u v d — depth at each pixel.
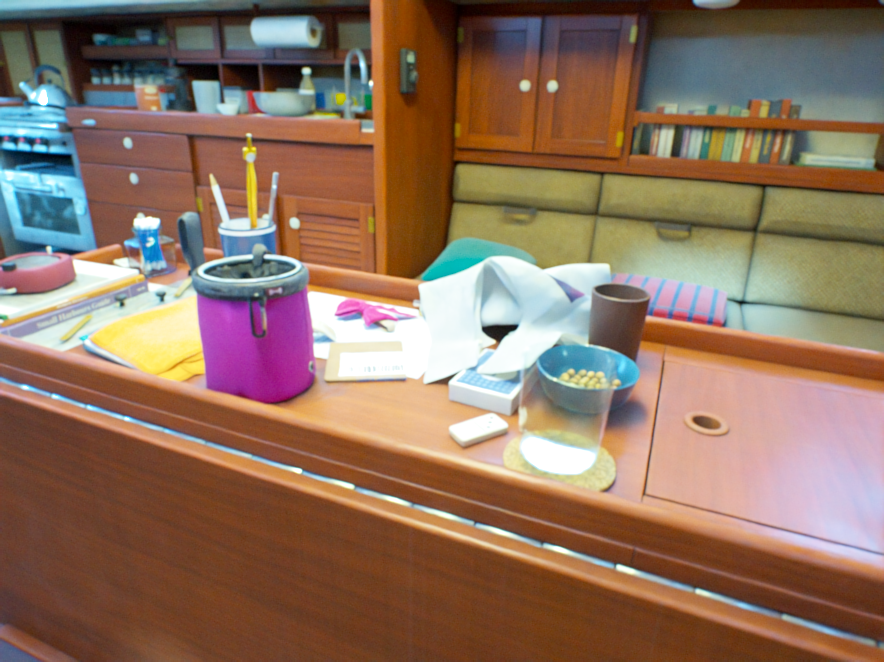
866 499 0.437
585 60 1.830
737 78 1.919
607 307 0.604
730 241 1.826
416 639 0.474
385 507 0.444
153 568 0.596
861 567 0.335
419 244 1.971
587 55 1.823
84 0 2.091
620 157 1.902
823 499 0.436
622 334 0.610
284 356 0.536
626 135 1.872
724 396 0.582
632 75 1.804
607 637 0.396
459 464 0.421
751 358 0.664
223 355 0.522
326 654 0.531
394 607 0.470
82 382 0.565
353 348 0.653
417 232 1.939
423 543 0.432
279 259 0.585
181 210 1.994
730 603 0.368
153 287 0.842
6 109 2.231
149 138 1.937
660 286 1.718
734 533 0.359
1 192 2.445
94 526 0.613
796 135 1.900
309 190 1.786
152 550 0.584
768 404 0.569
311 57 2.156
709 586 0.374
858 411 0.560
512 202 2.057
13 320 0.658
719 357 0.668
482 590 0.425
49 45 2.653
